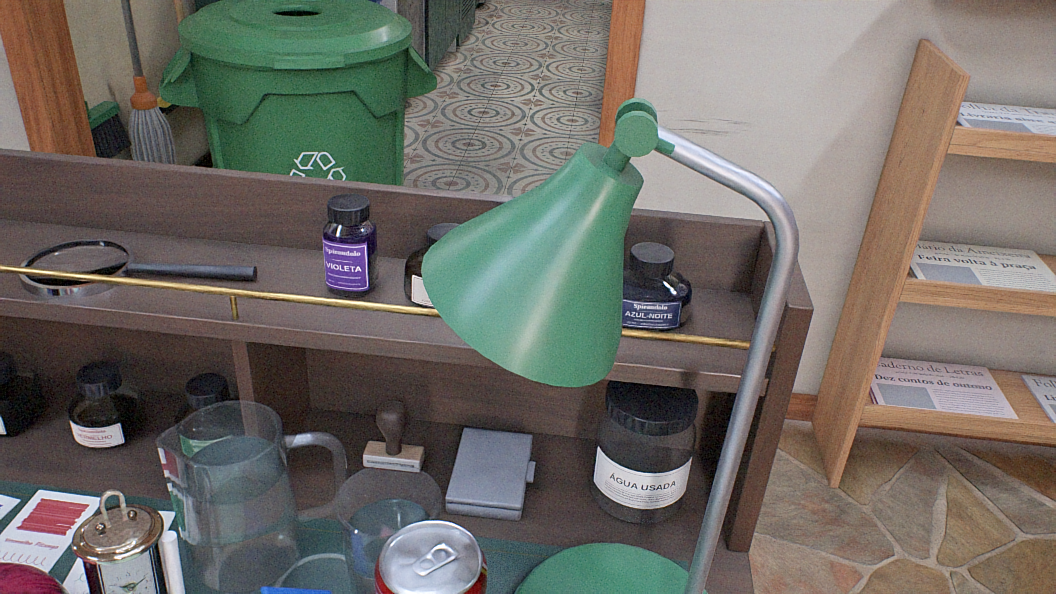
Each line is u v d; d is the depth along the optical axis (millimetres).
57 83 1890
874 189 1781
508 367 422
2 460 722
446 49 4292
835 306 1931
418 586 495
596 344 439
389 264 702
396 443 727
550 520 701
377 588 500
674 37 1664
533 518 702
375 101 2169
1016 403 1861
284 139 2124
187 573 634
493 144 3530
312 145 2144
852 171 1766
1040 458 2023
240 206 702
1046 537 1803
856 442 2031
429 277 442
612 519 706
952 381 1895
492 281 422
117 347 790
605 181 411
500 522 696
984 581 1687
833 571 1688
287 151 2142
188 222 714
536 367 424
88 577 528
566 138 3638
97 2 2345
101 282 614
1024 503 1884
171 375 801
